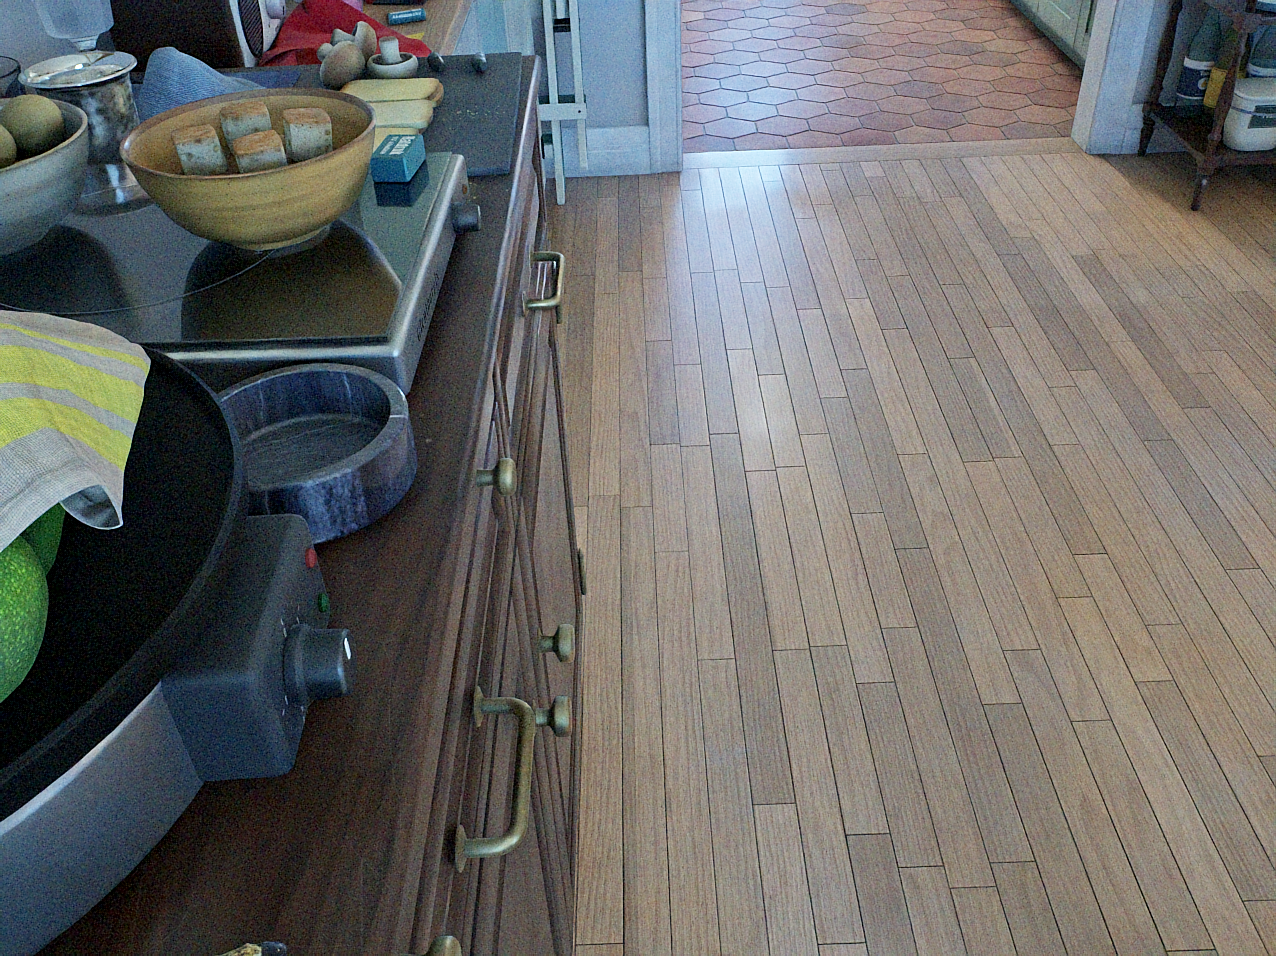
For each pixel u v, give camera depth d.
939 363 2.335
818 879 1.393
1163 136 3.152
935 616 1.749
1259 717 1.569
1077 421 2.151
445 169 0.788
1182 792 1.475
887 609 1.765
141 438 0.448
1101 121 3.133
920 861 1.408
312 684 0.404
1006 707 1.600
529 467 0.938
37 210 0.674
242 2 1.238
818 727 1.584
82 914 0.366
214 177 0.620
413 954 0.442
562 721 0.873
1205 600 1.756
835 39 4.131
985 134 3.336
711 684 1.655
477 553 0.641
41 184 0.665
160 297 0.648
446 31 1.431
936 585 1.805
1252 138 2.792
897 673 1.658
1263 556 1.831
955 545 1.880
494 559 0.760
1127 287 2.563
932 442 2.114
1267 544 1.853
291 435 0.592
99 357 0.370
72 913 0.362
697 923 1.353
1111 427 2.132
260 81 1.100
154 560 0.388
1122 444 2.087
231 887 0.392
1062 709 1.593
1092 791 1.482
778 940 1.331
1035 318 2.467
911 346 2.392
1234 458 2.041
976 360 2.342
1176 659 1.660
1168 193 2.958
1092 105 3.134
